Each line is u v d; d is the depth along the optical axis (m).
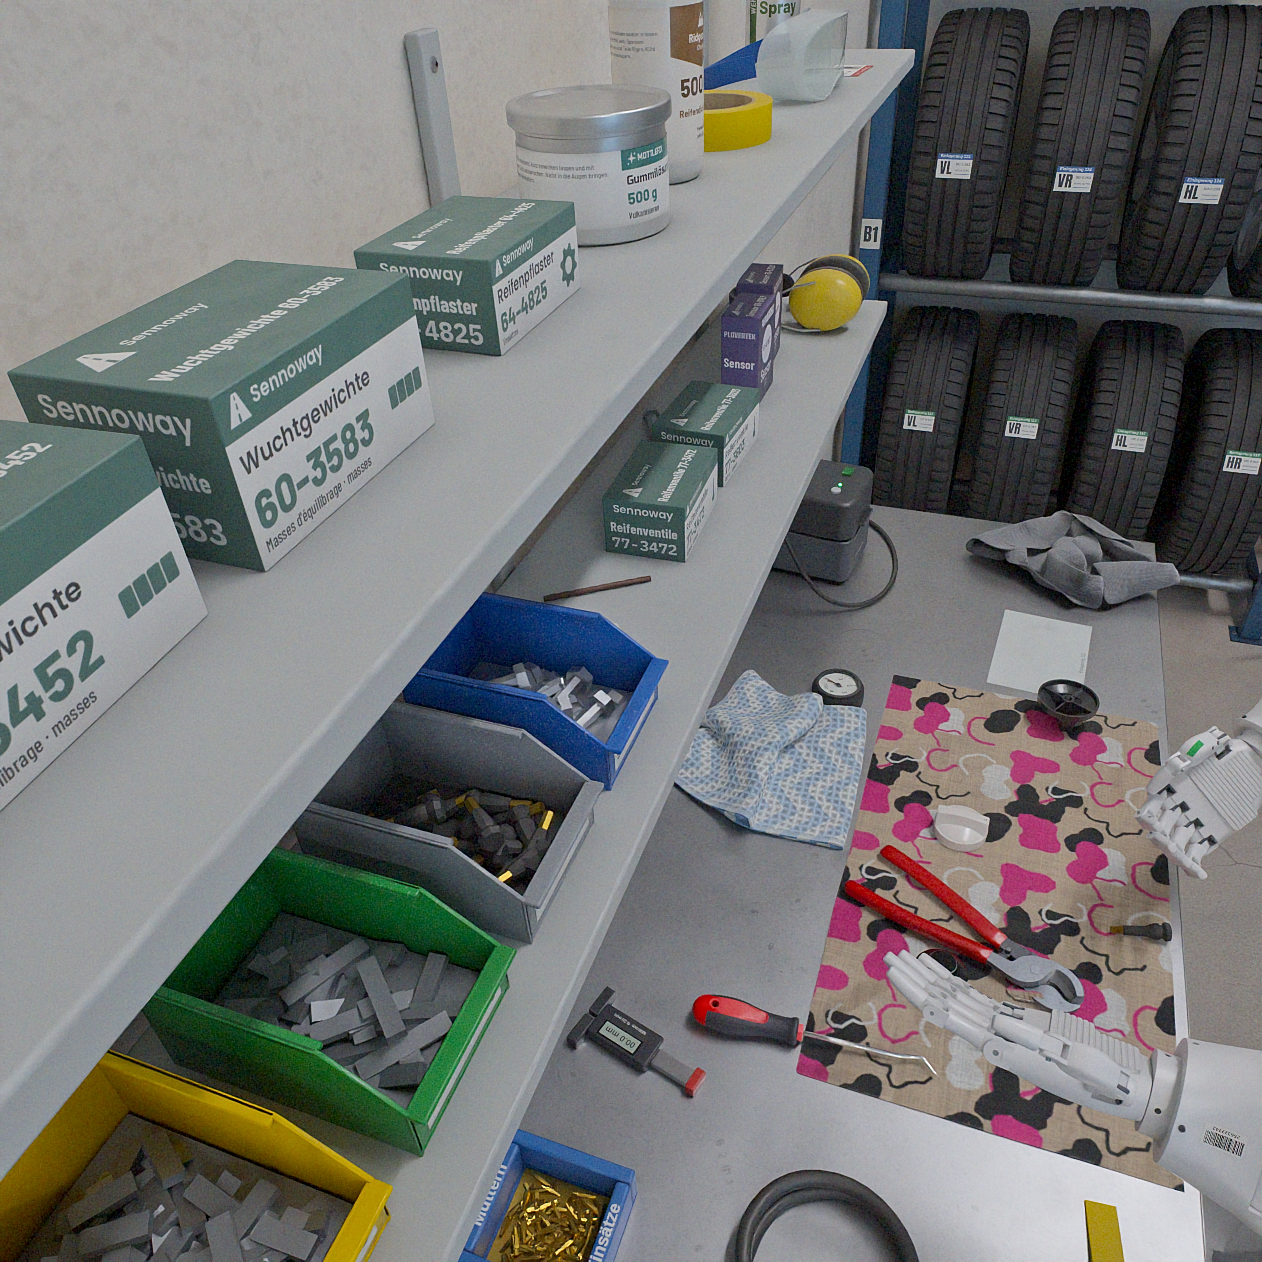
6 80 0.423
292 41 0.575
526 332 0.551
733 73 1.006
